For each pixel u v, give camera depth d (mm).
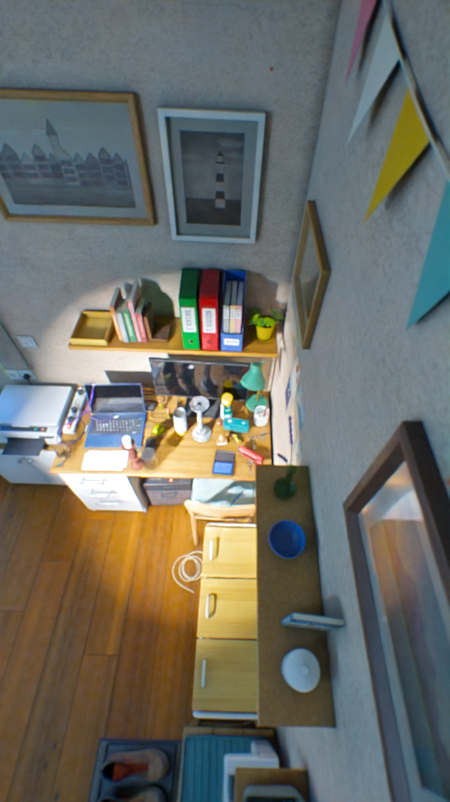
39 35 1023
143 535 2459
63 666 2022
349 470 754
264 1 960
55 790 1737
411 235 522
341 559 785
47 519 2505
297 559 978
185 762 1479
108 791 1693
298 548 978
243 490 2190
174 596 2245
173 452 2025
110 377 2261
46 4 974
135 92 1121
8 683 1971
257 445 2068
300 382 1334
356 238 763
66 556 2365
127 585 2274
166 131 1185
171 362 1890
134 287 1608
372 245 672
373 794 581
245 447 2002
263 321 1653
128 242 1525
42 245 1546
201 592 1625
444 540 380
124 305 1601
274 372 2179
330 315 949
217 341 1663
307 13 976
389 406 574
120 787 1736
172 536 2461
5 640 2086
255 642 1519
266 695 805
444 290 411
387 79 630
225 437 2093
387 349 589
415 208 513
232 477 1945
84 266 1624
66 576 2295
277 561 974
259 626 883
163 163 1251
